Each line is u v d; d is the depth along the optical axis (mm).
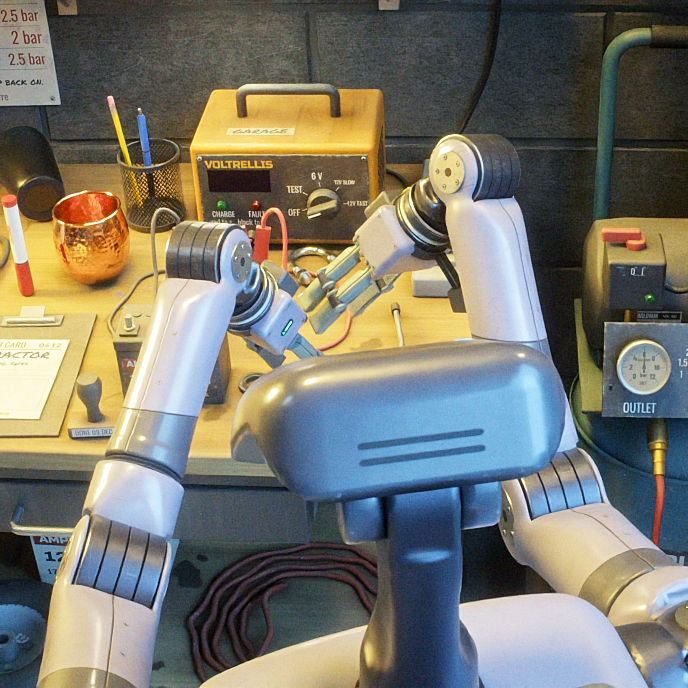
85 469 1488
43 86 1943
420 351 698
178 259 1259
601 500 1213
